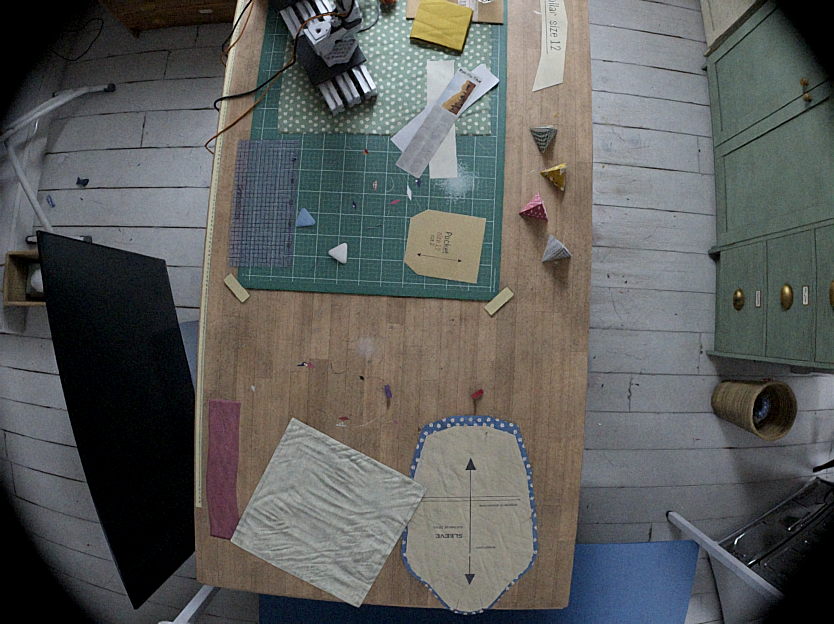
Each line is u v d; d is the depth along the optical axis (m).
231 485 0.888
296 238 0.907
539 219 0.912
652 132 1.858
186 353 1.806
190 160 1.850
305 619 1.546
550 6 0.931
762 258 1.483
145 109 1.861
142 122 1.858
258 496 0.887
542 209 0.880
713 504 1.791
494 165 0.913
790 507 1.674
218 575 0.880
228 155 0.917
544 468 0.891
